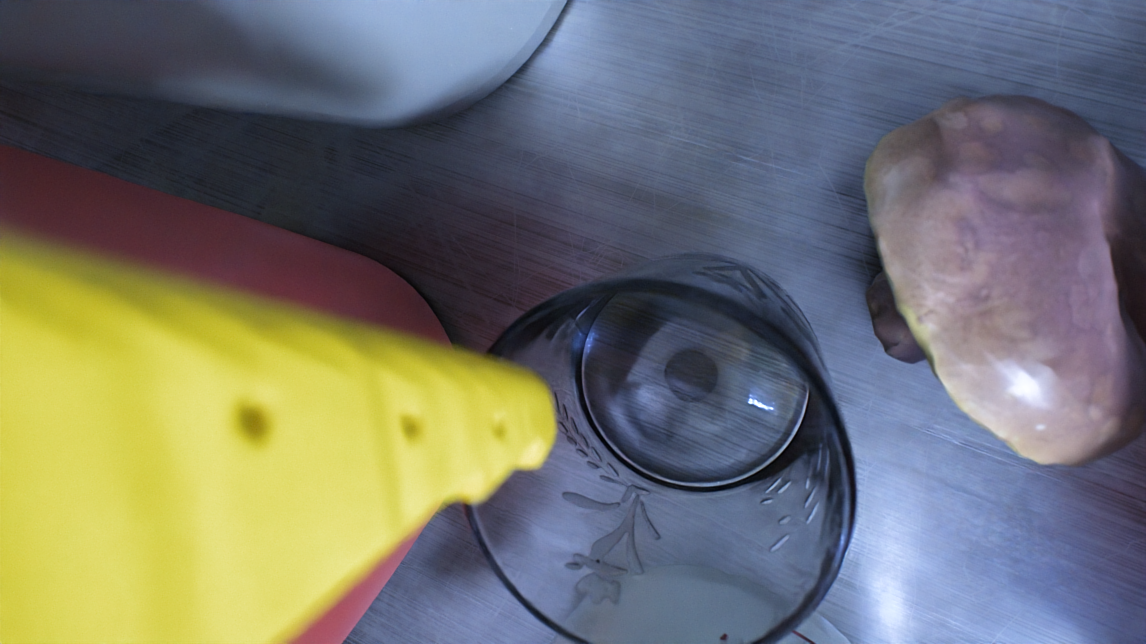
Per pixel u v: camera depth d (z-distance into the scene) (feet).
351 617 0.325
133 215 0.251
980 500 0.400
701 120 0.418
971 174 0.266
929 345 0.266
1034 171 0.269
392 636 0.560
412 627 0.552
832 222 0.403
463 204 0.479
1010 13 0.359
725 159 0.417
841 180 0.398
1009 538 0.398
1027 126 0.287
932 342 0.265
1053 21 0.353
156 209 0.273
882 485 0.417
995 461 0.394
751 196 0.415
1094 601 0.389
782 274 0.416
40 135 0.601
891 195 0.277
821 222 0.405
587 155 0.444
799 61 0.395
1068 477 0.383
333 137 0.504
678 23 0.413
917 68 0.376
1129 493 0.375
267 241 0.337
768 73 0.401
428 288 0.498
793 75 0.397
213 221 0.310
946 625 0.417
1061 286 0.253
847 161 0.395
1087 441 0.265
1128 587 0.382
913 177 0.275
